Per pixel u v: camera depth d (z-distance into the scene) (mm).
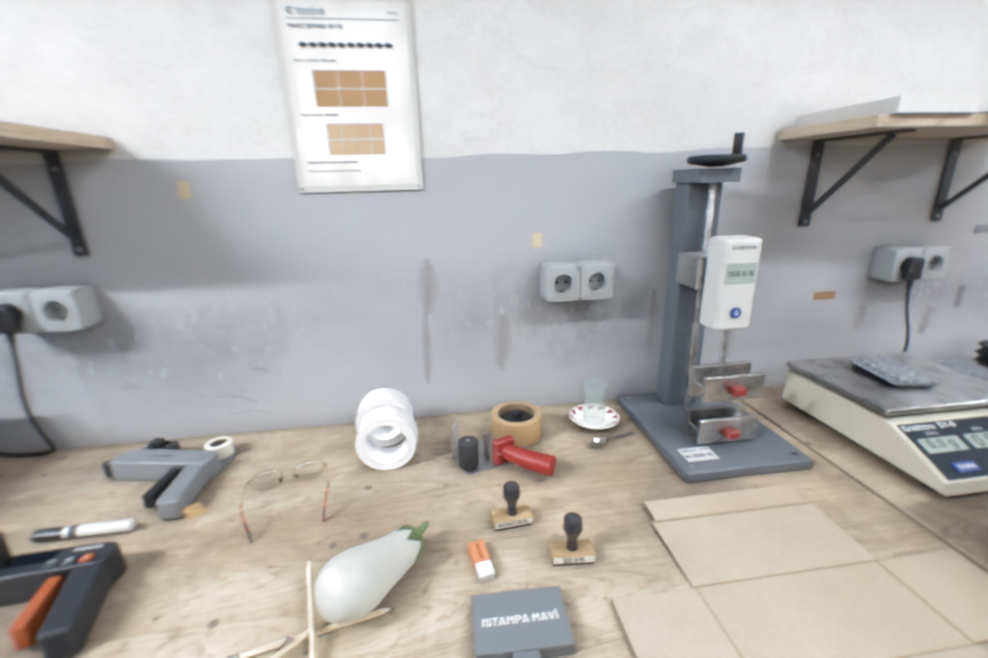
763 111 904
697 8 830
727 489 741
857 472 775
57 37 713
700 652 483
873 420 800
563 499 727
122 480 801
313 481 787
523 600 534
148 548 648
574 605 544
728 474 764
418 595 563
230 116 779
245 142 794
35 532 661
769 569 584
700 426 814
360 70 781
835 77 904
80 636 499
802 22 863
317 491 761
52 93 734
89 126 755
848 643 490
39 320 784
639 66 846
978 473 702
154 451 819
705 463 777
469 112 830
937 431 758
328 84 780
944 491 694
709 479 762
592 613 534
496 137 849
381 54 778
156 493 723
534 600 534
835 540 627
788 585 562
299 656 493
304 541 654
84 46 722
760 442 835
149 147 776
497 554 622
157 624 534
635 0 812
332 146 811
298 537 662
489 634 495
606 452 850
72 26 712
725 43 855
